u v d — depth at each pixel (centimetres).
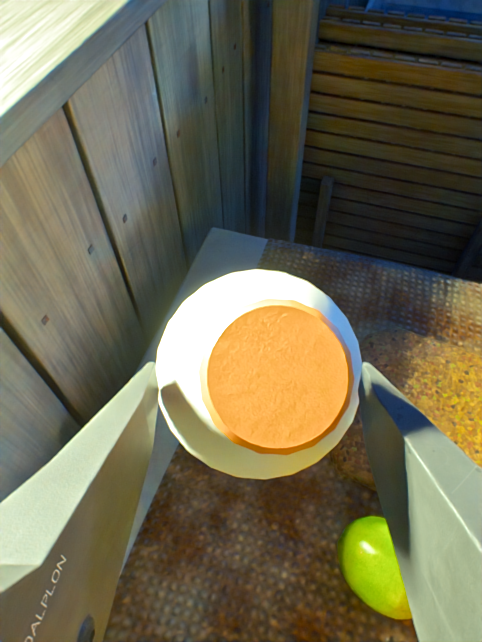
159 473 38.6
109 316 43.6
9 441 33.9
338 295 49.1
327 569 34.3
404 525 9.4
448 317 47.3
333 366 8.9
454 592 7.7
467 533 7.1
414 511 8.9
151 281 50.8
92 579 8.5
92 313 40.5
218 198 66.2
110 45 32.2
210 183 61.3
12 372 32.2
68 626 7.7
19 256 29.8
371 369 11.3
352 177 98.5
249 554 35.0
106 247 39.9
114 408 9.9
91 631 8.3
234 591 33.6
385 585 29.2
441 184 93.2
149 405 11.0
